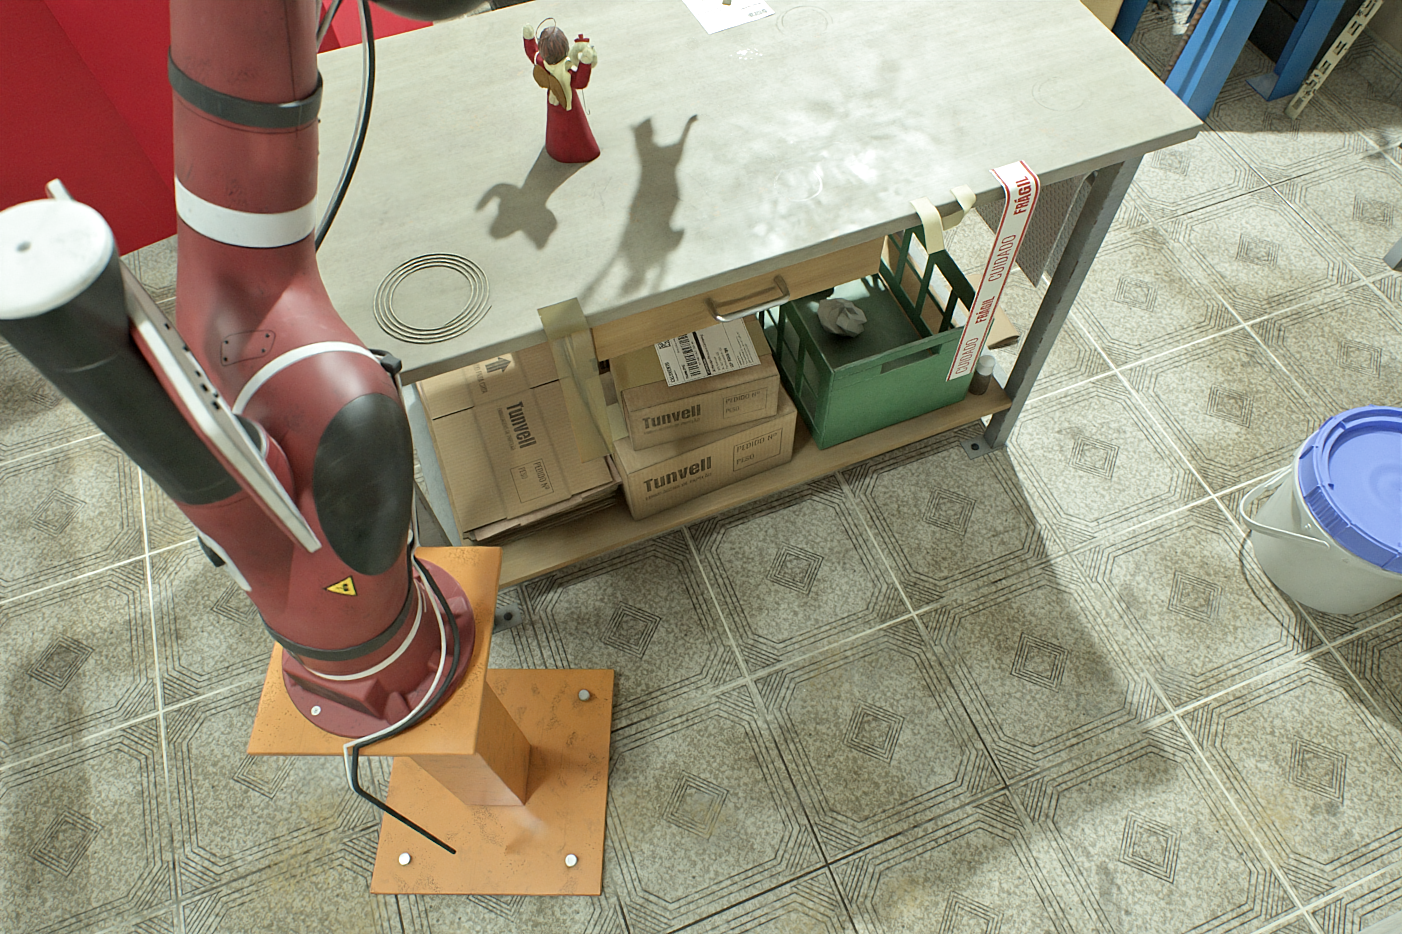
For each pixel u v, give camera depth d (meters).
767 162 1.172
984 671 1.651
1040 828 1.515
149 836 1.537
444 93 1.254
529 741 1.591
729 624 1.706
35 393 2.009
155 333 0.537
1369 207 2.210
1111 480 1.844
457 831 1.518
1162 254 2.147
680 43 1.299
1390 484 1.553
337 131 1.219
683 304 1.154
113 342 0.532
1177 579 1.733
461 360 1.035
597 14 1.337
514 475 1.580
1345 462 1.578
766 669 1.661
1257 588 1.721
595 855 1.495
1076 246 1.410
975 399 1.744
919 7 1.330
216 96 0.670
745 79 1.256
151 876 1.505
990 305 1.326
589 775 1.560
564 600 1.737
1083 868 1.483
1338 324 2.032
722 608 1.722
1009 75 1.249
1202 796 1.535
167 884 1.499
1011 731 1.596
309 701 0.986
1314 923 1.436
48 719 1.641
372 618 0.835
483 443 1.615
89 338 0.520
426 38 1.317
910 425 1.717
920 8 1.329
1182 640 1.672
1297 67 2.341
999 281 1.283
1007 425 1.816
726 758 1.582
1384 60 2.384
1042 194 1.445
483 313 1.055
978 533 1.790
